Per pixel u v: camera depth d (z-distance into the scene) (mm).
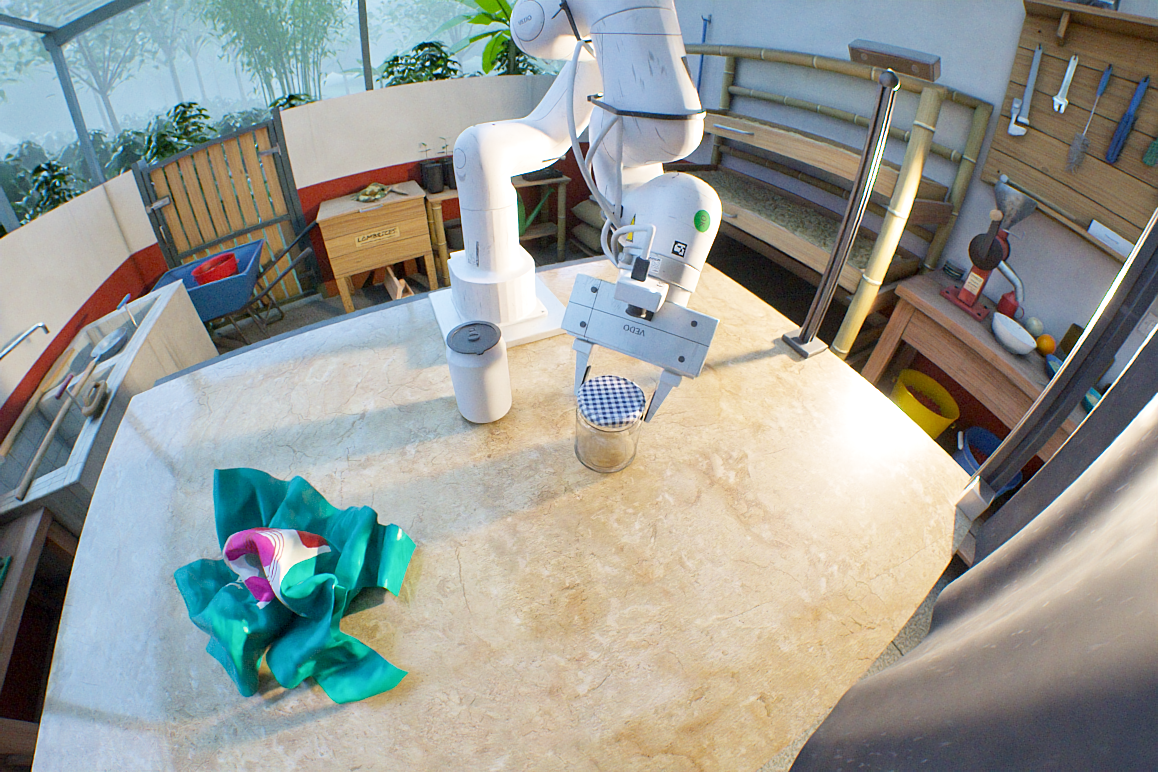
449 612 304
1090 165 492
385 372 531
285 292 2556
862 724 173
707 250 345
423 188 2286
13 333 593
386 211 1949
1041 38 441
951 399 1127
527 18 277
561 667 275
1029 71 534
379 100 1847
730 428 471
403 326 615
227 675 222
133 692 172
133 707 162
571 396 506
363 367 538
